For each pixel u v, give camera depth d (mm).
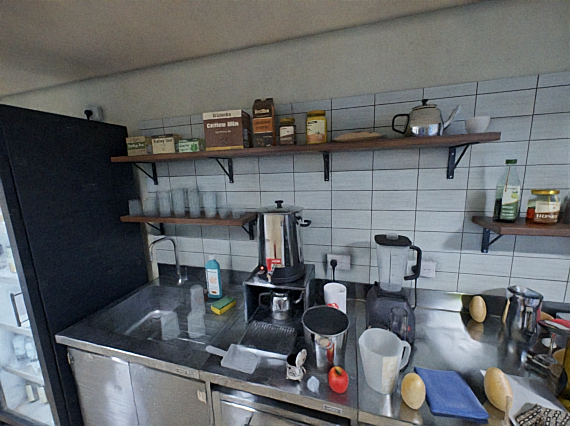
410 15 987
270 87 1207
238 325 1086
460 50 963
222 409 870
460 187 1040
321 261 1285
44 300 1068
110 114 1528
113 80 1475
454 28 956
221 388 882
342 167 1167
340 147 935
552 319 944
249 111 1252
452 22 955
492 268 1060
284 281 1036
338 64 1100
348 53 1080
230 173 1340
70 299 1167
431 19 972
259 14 947
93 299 1272
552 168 940
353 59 1079
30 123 1013
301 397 740
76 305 1193
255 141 1141
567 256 975
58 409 1127
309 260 1304
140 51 1199
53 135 1091
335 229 1232
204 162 1383
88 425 1173
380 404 703
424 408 687
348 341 962
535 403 689
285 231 1005
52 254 1094
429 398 705
